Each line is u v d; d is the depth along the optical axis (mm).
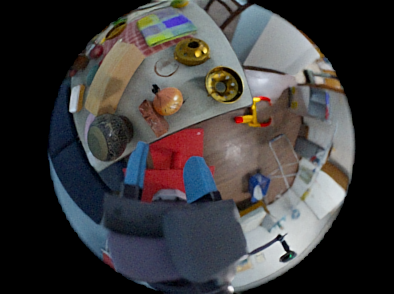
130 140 261
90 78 114
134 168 54
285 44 241
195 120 278
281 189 2129
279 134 1269
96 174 624
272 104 1053
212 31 156
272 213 1961
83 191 314
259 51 462
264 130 1186
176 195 454
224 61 216
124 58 104
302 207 1390
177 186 488
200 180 87
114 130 152
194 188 92
